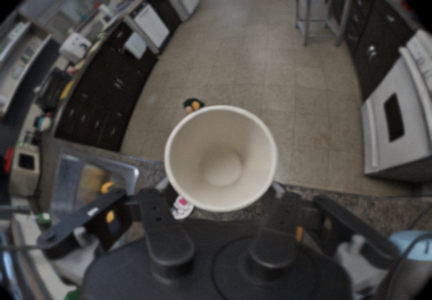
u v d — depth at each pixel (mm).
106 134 1564
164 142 1613
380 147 691
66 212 732
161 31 1873
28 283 227
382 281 93
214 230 56
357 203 249
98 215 58
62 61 1215
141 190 87
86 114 1289
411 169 480
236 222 63
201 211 363
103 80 1371
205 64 1732
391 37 430
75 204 561
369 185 881
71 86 1056
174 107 1696
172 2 1870
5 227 374
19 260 298
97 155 567
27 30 639
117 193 79
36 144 1081
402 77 427
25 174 735
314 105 1190
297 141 1177
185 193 105
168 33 2037
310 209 76
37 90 923
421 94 299
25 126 1008
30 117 1046
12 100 803
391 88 543
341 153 1026
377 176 809
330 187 1002
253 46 1577
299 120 1209
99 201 68
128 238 415
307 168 1101
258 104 1371
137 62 1722
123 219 80
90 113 1329
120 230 73
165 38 2016
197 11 2294
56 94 1070
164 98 1796
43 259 384
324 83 1197
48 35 835
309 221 77
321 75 1223
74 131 1200
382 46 548
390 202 215
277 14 1623
